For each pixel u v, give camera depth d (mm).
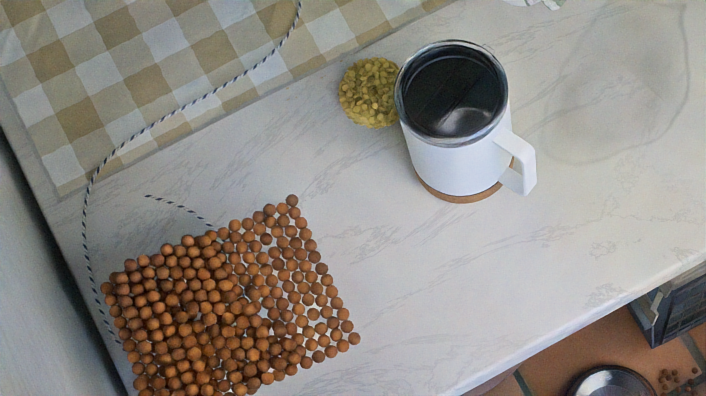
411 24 1065
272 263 908
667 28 1055
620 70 1045
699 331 1863
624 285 992
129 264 901
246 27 1068
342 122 1041
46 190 1033
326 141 1037
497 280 997
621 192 1014
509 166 1007
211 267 903
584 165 1022
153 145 1040
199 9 1075
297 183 1027
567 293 992
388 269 1003
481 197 1010
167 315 892
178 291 898
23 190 1067
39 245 1015
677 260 996
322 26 1066
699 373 1845
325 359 984
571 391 1811
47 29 1075
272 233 915
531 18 1062
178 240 1017
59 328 932
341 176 1027
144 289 904
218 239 1016
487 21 1063
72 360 919
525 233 1007
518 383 1852
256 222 921
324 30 1064
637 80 1042
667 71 1043
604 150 1025
